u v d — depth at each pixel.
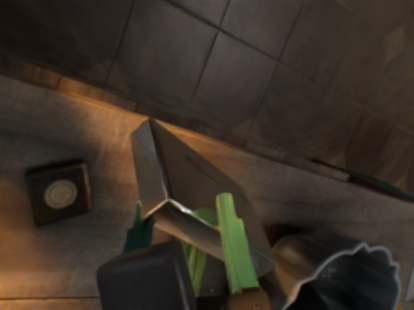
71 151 0.344
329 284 0.617
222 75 1.315
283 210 0.522
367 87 1.734
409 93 1.911
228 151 0.438
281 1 1.344
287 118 1.542
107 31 1.074
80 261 0.385
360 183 1.504
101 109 0.345
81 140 0.345
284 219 0.529
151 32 1.139
